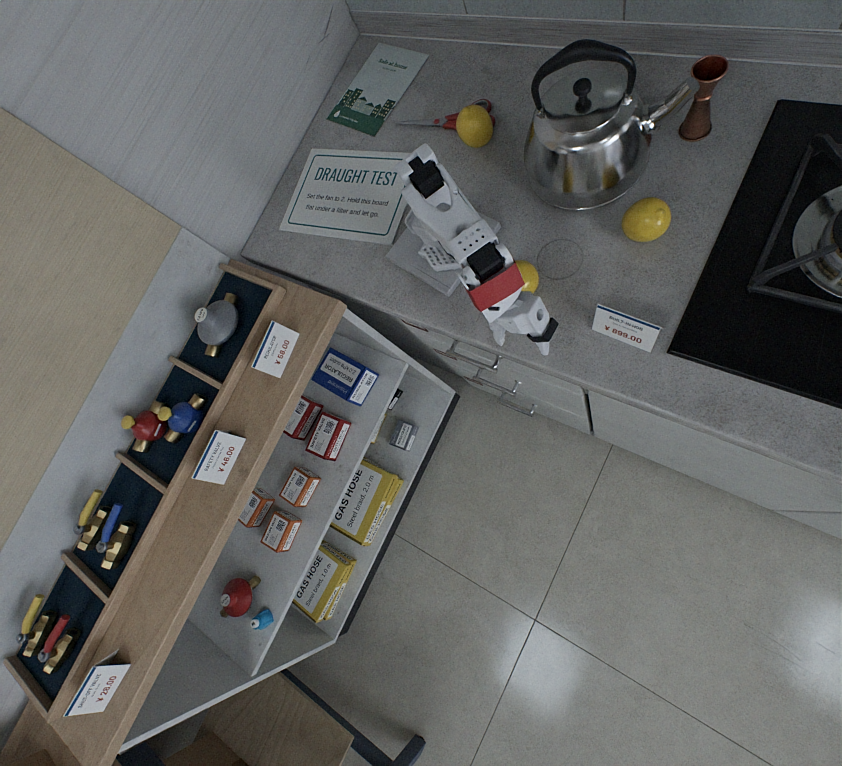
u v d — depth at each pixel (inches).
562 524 56.55
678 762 47.20
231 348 35.29
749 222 25.97
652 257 27.61
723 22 27.55
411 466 60.08
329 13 38.28
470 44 36.72
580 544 55.33
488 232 20.48
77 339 30.61
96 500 33.22
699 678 48.35
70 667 32.74
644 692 49.61
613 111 25.11
